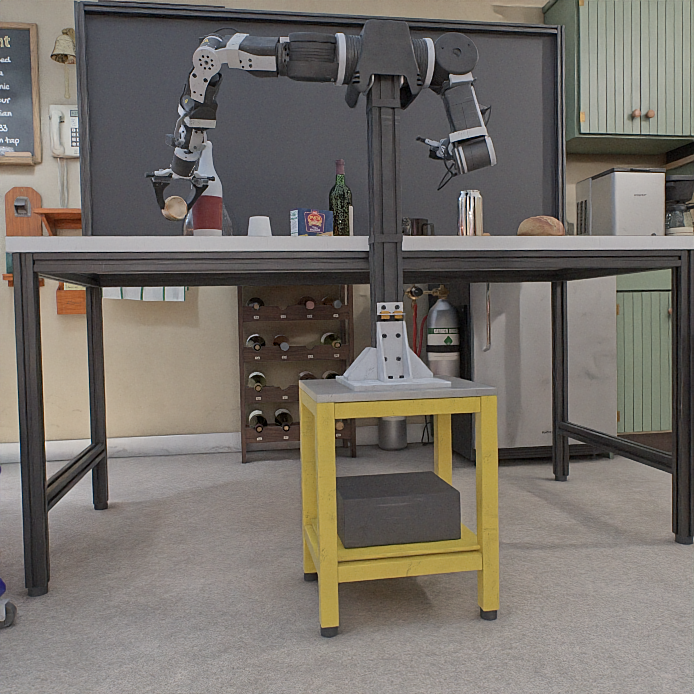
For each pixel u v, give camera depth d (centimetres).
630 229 282.7
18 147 295.4
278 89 230.8
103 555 178.0
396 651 123.8
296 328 318.5
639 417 282.5
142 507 223.3
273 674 116.6
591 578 155.9
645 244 171.3
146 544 186.1
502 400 266.5
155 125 224.9
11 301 298.0
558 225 183.0
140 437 307.6
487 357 264.9
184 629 134.3
